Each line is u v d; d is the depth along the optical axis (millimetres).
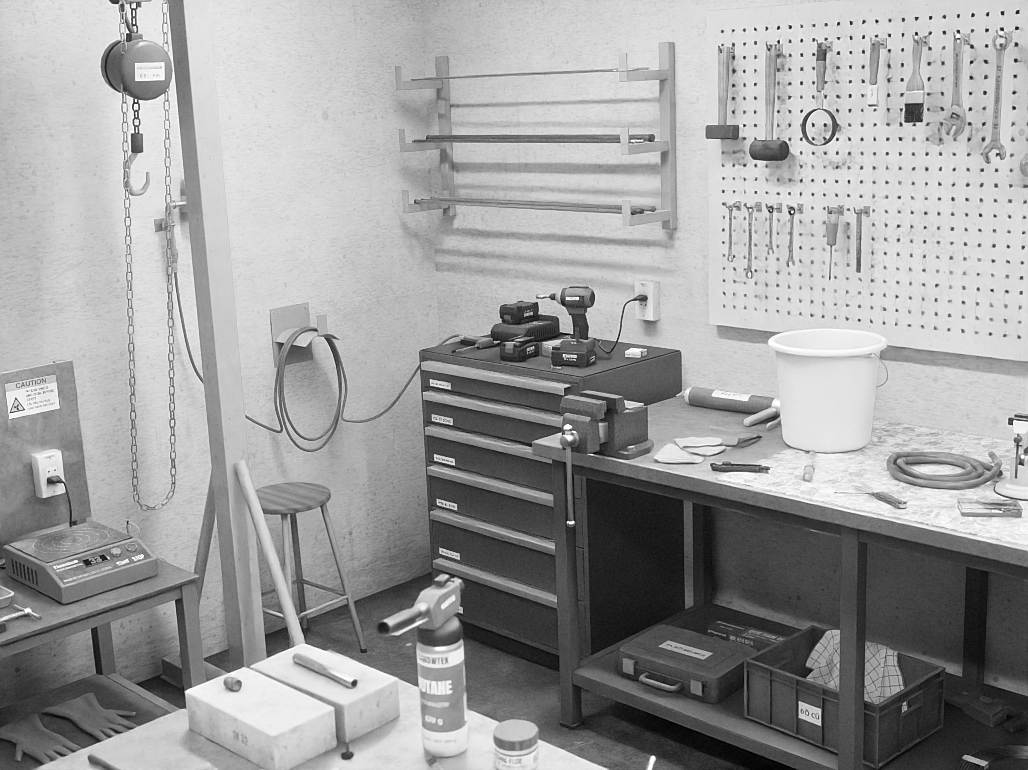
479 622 4434
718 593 4294
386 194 4754
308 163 4499
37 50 3787
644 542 4203
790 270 3838
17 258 3824
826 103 3656
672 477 3348
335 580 4816
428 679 1955
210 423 3826
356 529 4855
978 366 3520
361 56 4598
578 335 3998
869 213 3624
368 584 4930
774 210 3789
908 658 3425
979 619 3575
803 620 4076
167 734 2088
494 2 4503
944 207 3470
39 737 3540
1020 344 3394
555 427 4011
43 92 3815
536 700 4050
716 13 3851
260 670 2152
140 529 4222
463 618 4489
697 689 3587
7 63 3731
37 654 4026
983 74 3331
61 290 3932
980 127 3362
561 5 4298
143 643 4283
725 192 3946
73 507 3804
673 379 4201
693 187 4064
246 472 3812
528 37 4424
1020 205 3327
